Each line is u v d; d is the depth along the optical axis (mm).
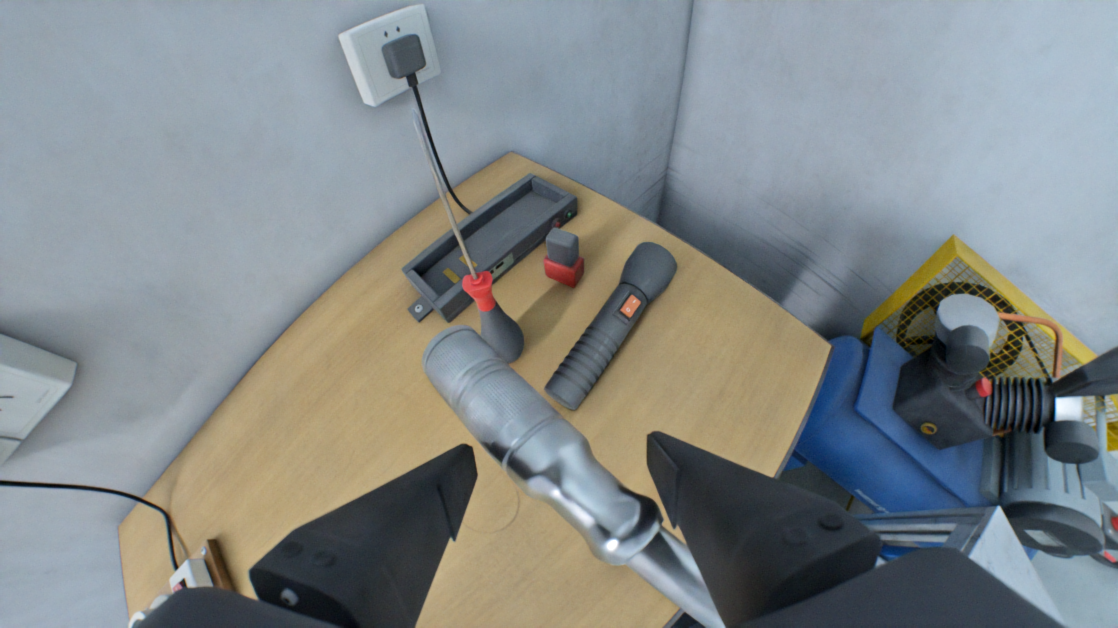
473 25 307
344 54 226
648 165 906
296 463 259
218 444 260
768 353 304
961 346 295
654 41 566
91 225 113
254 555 200
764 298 338
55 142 75
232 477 242
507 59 379
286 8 156
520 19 344
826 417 604
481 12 300
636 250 326
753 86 629
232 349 287
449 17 279
